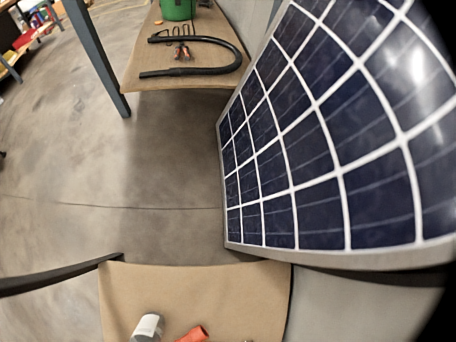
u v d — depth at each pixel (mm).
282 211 278
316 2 120
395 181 70
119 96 611
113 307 360
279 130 298
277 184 303
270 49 291
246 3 531
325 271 227
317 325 188
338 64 133
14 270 501
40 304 446
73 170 675
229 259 517
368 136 109
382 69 65
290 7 184
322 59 161
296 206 242
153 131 712
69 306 458
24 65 1240
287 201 268
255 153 394
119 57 951
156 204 604
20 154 744
